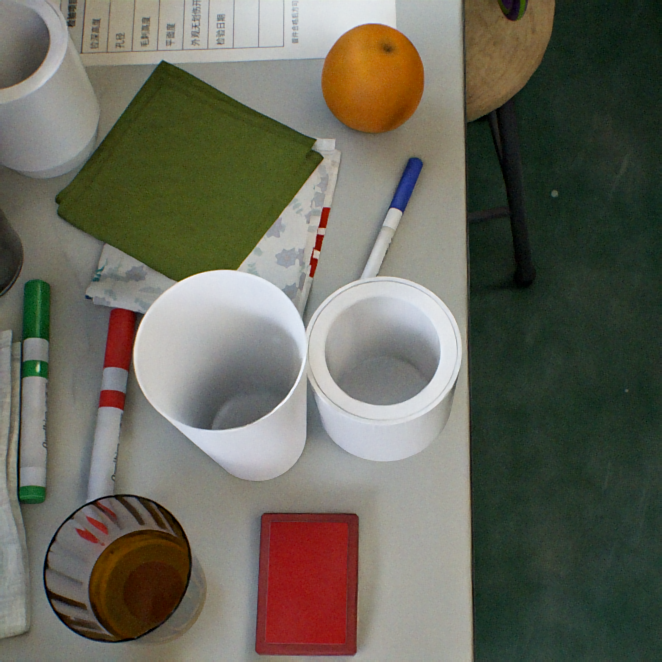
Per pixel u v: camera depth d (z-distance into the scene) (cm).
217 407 66.4
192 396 62.1
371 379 67.0
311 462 66.2
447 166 72.5
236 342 61.1
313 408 67.3
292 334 56.5
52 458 66.7
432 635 62.8
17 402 66.7
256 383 66.5
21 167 69.9
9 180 72.9
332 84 68.9
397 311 60.5
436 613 63.2
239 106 74.0
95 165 72.6
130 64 75.5
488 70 108.8
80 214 70.8
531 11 110.9
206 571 64.2
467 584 63.7
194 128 72.6
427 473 65.8
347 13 76.4
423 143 73.1
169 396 57.7
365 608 63.3
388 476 65.8
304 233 70.2
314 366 57.5
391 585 63.7
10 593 63.3
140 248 69.3
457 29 75.9
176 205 70.5
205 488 65.9
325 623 61.7
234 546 64.7
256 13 76.6
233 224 70.0
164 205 70.5
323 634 61.5
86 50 76.0
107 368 66.8
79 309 69.8
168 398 57.4
